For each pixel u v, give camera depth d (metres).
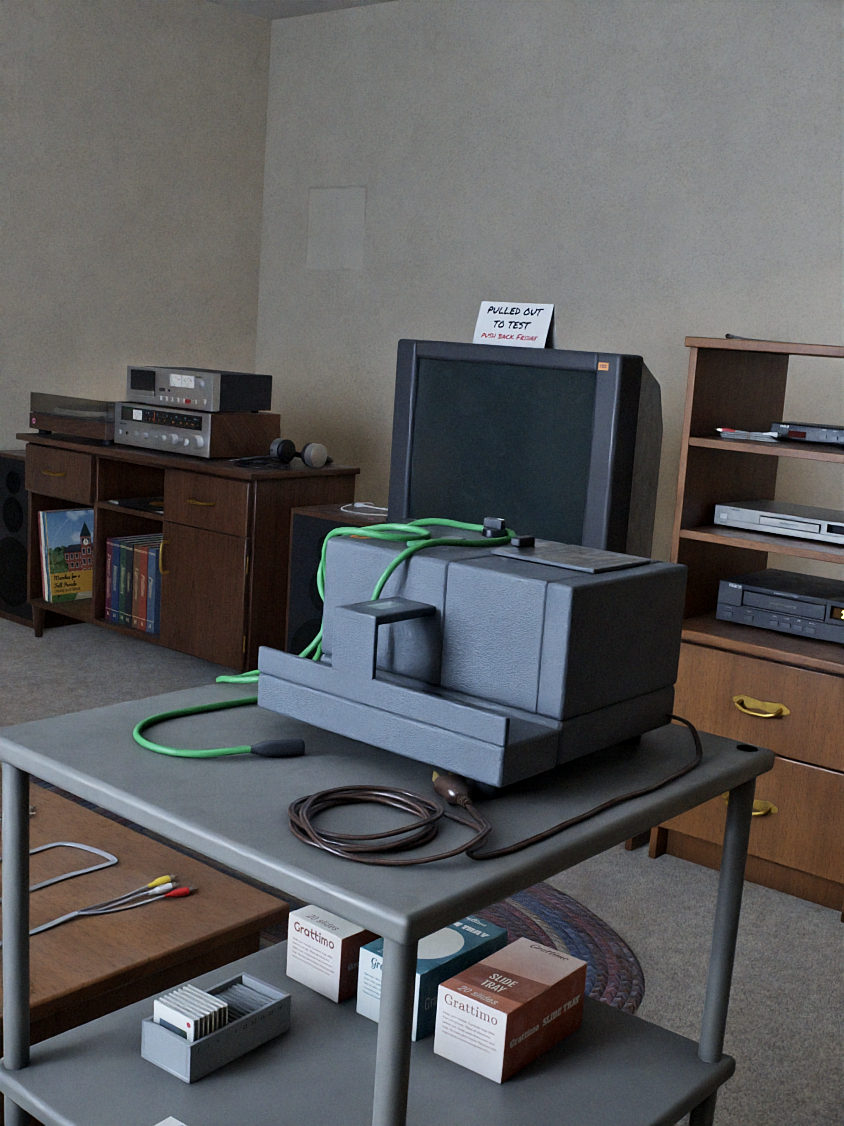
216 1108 1.061
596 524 2.919
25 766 1.011
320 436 5.552
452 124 4.949
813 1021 2.252
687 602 2.894
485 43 4.815
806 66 4.032
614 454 2.880
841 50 3.954
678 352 4.419
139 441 4.144
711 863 2.905
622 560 1.083
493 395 3.083
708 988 1.172
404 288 5.177
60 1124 1.030
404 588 1.079
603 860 2.919
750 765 1.101
